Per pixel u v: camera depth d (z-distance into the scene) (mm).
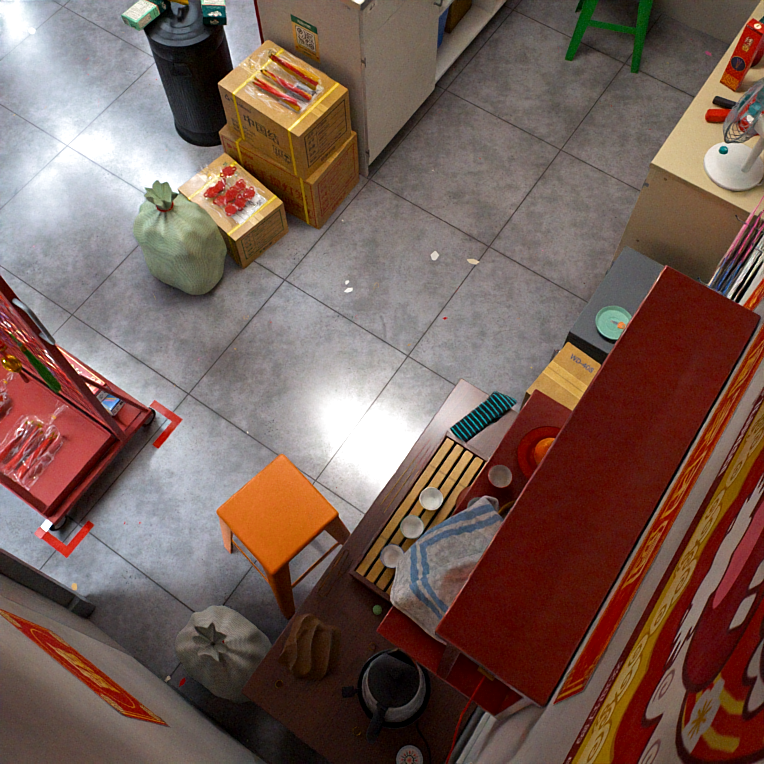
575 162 3682
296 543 2520
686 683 435
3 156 3692
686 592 569
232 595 2898
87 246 3496
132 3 4083
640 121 3780
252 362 3272
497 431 2382
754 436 668
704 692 395
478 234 3524
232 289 3410
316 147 3189
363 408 3192
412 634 1492
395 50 3215
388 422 3168
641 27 3700
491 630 987
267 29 3242
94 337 3317
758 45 2611
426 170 3663
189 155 3695
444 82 3875
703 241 2807
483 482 1610
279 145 3189
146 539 2980
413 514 2236
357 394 3216
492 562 1021
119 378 3243
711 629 450
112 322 3345
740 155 2631
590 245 3501
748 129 2429
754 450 633
